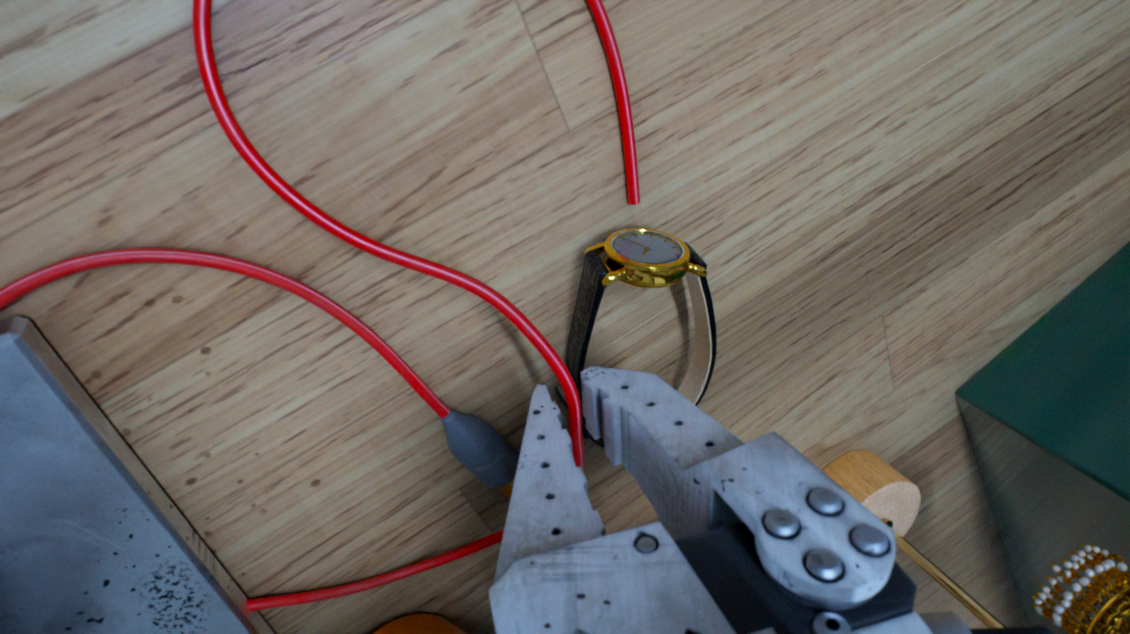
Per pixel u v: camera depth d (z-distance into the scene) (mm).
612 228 206
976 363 310
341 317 180
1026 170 268
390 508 218
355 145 168
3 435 154
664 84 193
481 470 210
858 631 114
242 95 154
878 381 288
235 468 191
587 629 112
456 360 204
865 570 114
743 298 238
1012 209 275
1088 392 284
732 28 193
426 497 221
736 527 132
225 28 147
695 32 190
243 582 208
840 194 236
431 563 226
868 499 281
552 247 201
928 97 233
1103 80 263
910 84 227
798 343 259
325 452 200
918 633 113
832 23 206
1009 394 299
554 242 200
